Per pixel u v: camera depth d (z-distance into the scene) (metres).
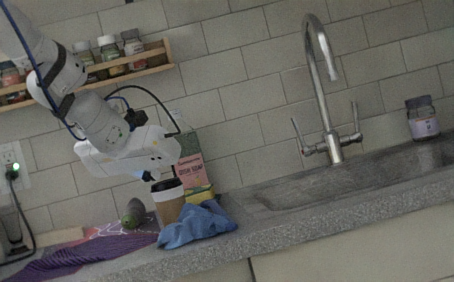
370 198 1.834
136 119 1.907
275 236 1.795
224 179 2.400
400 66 2.436
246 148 2.402
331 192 2.312
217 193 2.398
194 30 2.372
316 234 1.804
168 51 2.300
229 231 1.870
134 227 2.202
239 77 2.391
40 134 2.344
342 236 1.851
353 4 2.414
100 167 1.928
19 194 2.344
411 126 2.390
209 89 2.385
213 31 2.378
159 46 2.355
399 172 2.329
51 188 2.352
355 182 2.318
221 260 1.786
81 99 1.791
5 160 2.330
